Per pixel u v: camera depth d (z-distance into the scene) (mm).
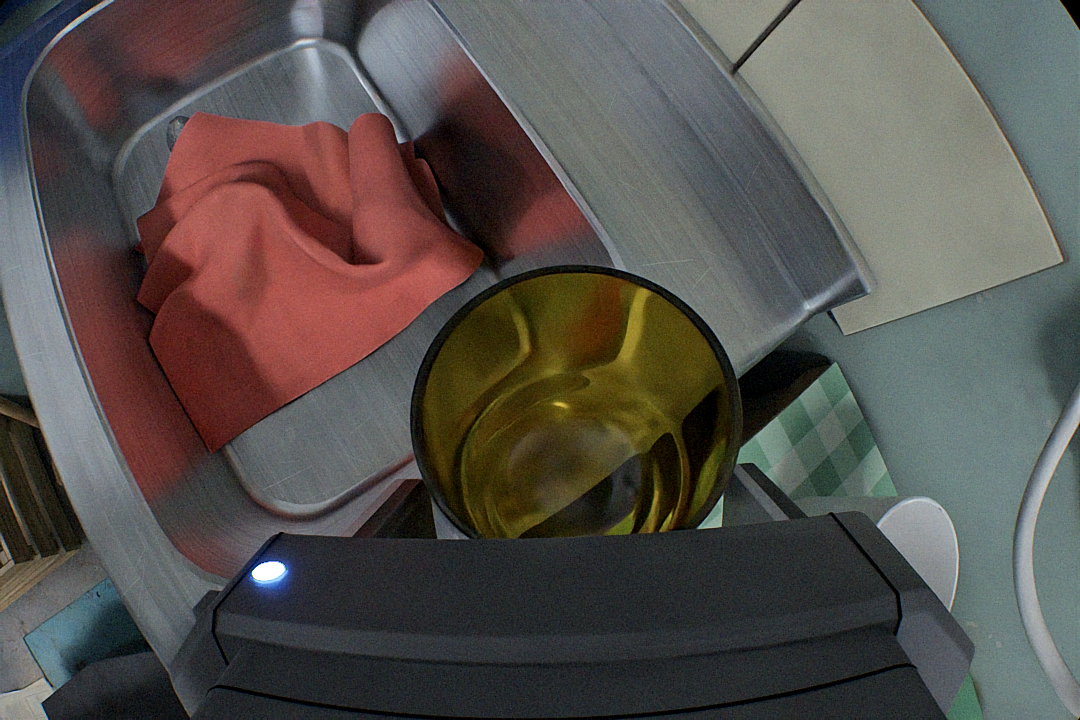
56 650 808
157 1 252
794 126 234
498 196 325
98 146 303
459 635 57
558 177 265
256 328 343
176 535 210
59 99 241
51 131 236
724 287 273
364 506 280
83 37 229
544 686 52
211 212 303
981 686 278
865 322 261
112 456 197
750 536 72
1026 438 195
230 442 331
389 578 69
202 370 324
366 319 361
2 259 189
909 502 204
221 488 292
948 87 151
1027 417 191
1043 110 121
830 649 50
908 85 167
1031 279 163
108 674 710
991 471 225
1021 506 111
